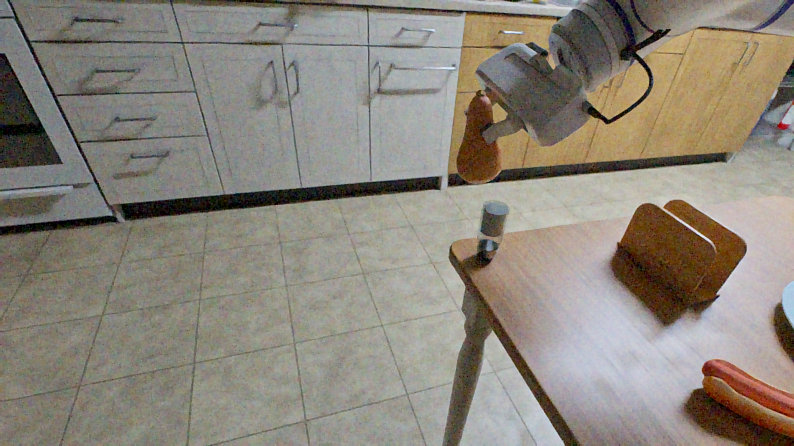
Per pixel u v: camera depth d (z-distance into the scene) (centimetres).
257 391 121.4
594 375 44.1
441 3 164.9
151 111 155.4
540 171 253.2
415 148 204.4
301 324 143.4
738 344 49.7
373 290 160.3
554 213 220.5
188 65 151.3
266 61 158.1
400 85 181.9
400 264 174.4
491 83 54.1
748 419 40.4
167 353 128.9
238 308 146.5
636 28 45.3
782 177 292.6
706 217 55.6
